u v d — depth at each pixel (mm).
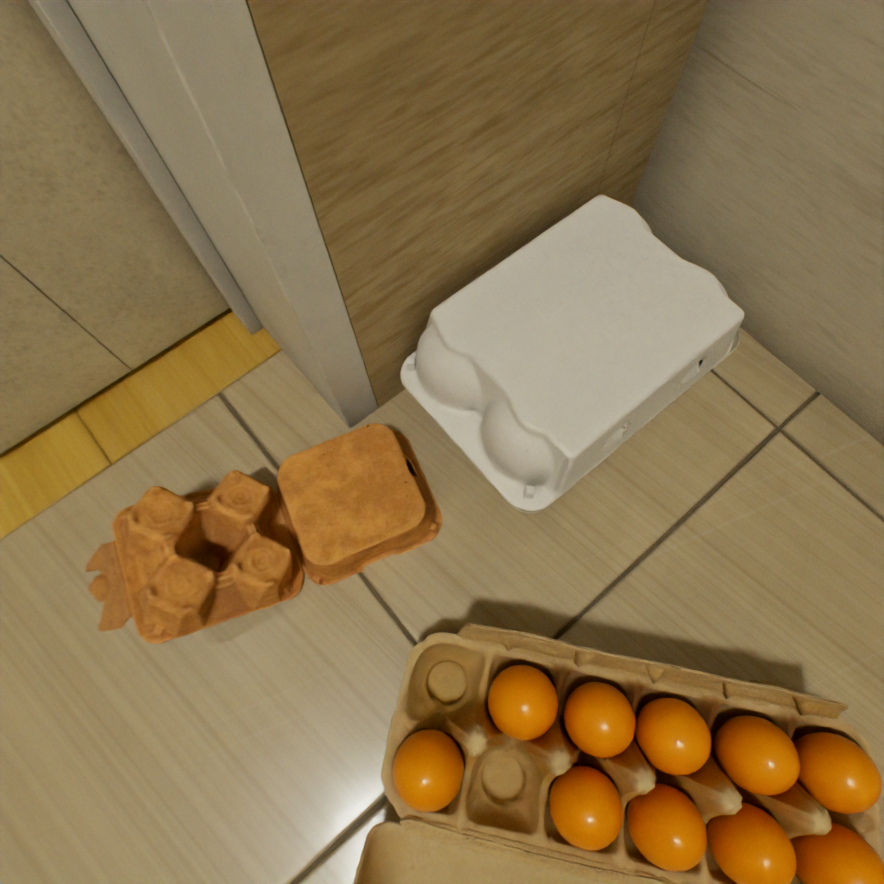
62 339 398
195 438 450
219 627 398
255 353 477
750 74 348
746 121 368
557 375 349
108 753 370
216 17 170
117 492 434
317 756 369
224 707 380
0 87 273
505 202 355
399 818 356
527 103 298
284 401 461
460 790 340
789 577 409
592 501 430
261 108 201
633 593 405
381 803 361
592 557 415
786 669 387
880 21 283
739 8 330
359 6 198
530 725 320
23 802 361
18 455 445
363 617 400
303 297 293
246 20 177
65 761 369
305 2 184
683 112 399
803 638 394
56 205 329
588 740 322
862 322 393
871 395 424
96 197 341
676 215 462
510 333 360
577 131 350
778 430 452
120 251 377
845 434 448
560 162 363
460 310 366
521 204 370
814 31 308
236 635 396
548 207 397
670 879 317
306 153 228
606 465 440
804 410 456
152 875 346
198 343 481
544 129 325
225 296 441
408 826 325
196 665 389
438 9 220
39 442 449
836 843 306
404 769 314
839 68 309
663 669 334
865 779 308
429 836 323
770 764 310
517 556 415
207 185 260
